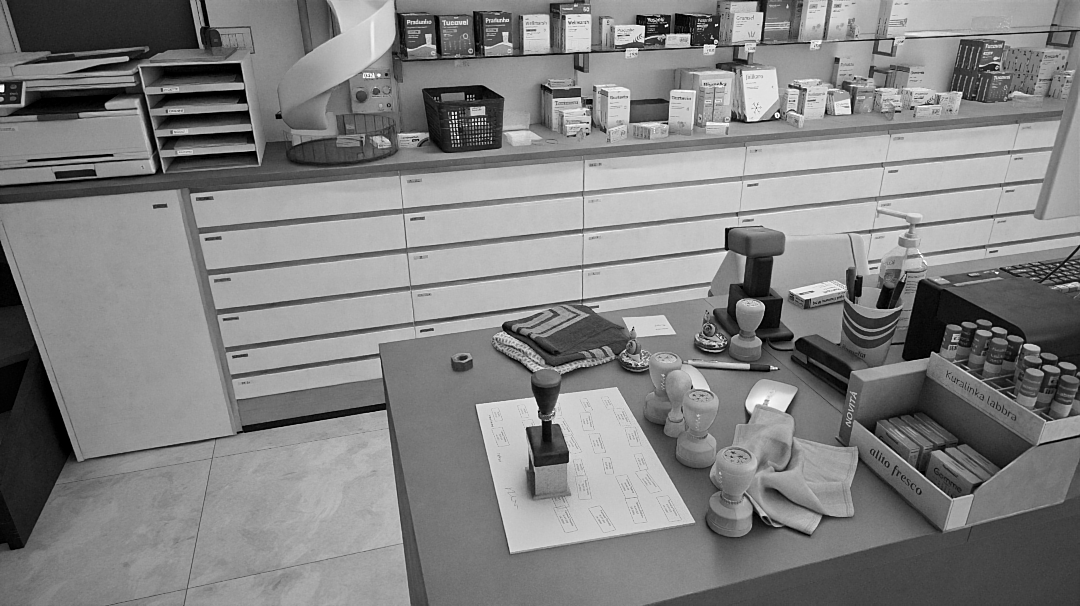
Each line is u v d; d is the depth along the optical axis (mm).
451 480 890
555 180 2530
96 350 2322
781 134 2699
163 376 2418
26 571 2015
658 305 1341
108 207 2163
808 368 1114
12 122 2062
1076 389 767
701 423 882
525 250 2606
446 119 2405
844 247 1901
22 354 2372
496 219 2527
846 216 2950
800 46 3106
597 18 2815
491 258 2581
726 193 2747
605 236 2675
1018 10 3342
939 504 795
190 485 2343
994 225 3200
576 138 2648
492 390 1079
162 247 2252
